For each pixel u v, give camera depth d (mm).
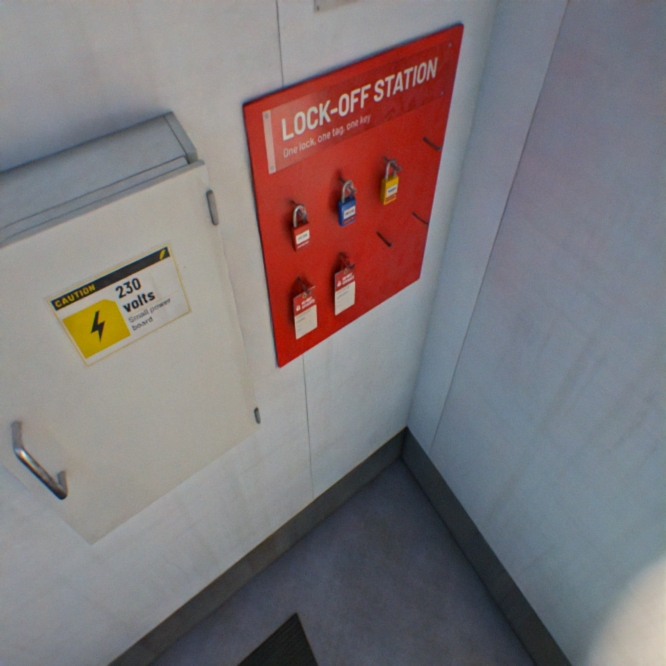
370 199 898
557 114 799
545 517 1225
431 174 975
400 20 719
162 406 677
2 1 430
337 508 1898
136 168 498
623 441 909
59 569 976
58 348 516
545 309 976
